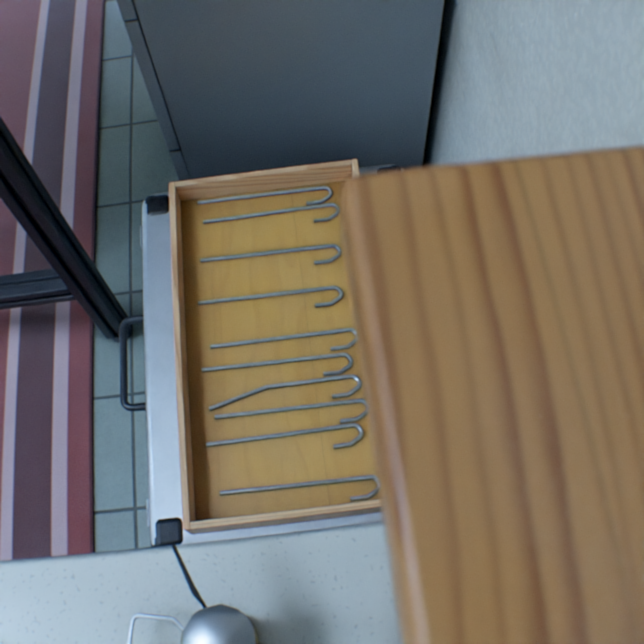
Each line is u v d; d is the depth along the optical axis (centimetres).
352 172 96.4
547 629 9.1
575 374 10.5
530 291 11.1
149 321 92.1
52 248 101.1
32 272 112.1
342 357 88.3
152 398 87.8
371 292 11.2
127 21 84.2
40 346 130.6
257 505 81.5
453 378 10.5
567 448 10.0
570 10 53.5
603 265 11.2
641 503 9.7
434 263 11.3
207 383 87.8
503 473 9.9
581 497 9.7
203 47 89.2
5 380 128.1
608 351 10.6
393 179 12.0
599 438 10.1
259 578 46.5
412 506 9.8
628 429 10.1
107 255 138.3
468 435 10.2
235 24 86.5
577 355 10.6
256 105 100.3
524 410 10.3
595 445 10.0
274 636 45.0
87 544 115.6
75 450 122.2
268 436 84.2
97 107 153.2
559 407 10.3
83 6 166.8
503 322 10.9
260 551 47.2
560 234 11.4
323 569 46.6
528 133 68.1
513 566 9.4
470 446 10.1
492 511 9.7
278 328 90.3
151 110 152.6
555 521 9.6
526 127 68.4
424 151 123.2
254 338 89.9
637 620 9.0
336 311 90.9
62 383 127.4
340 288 91.7
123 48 160.7
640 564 9.3
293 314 91.0
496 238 11.5
